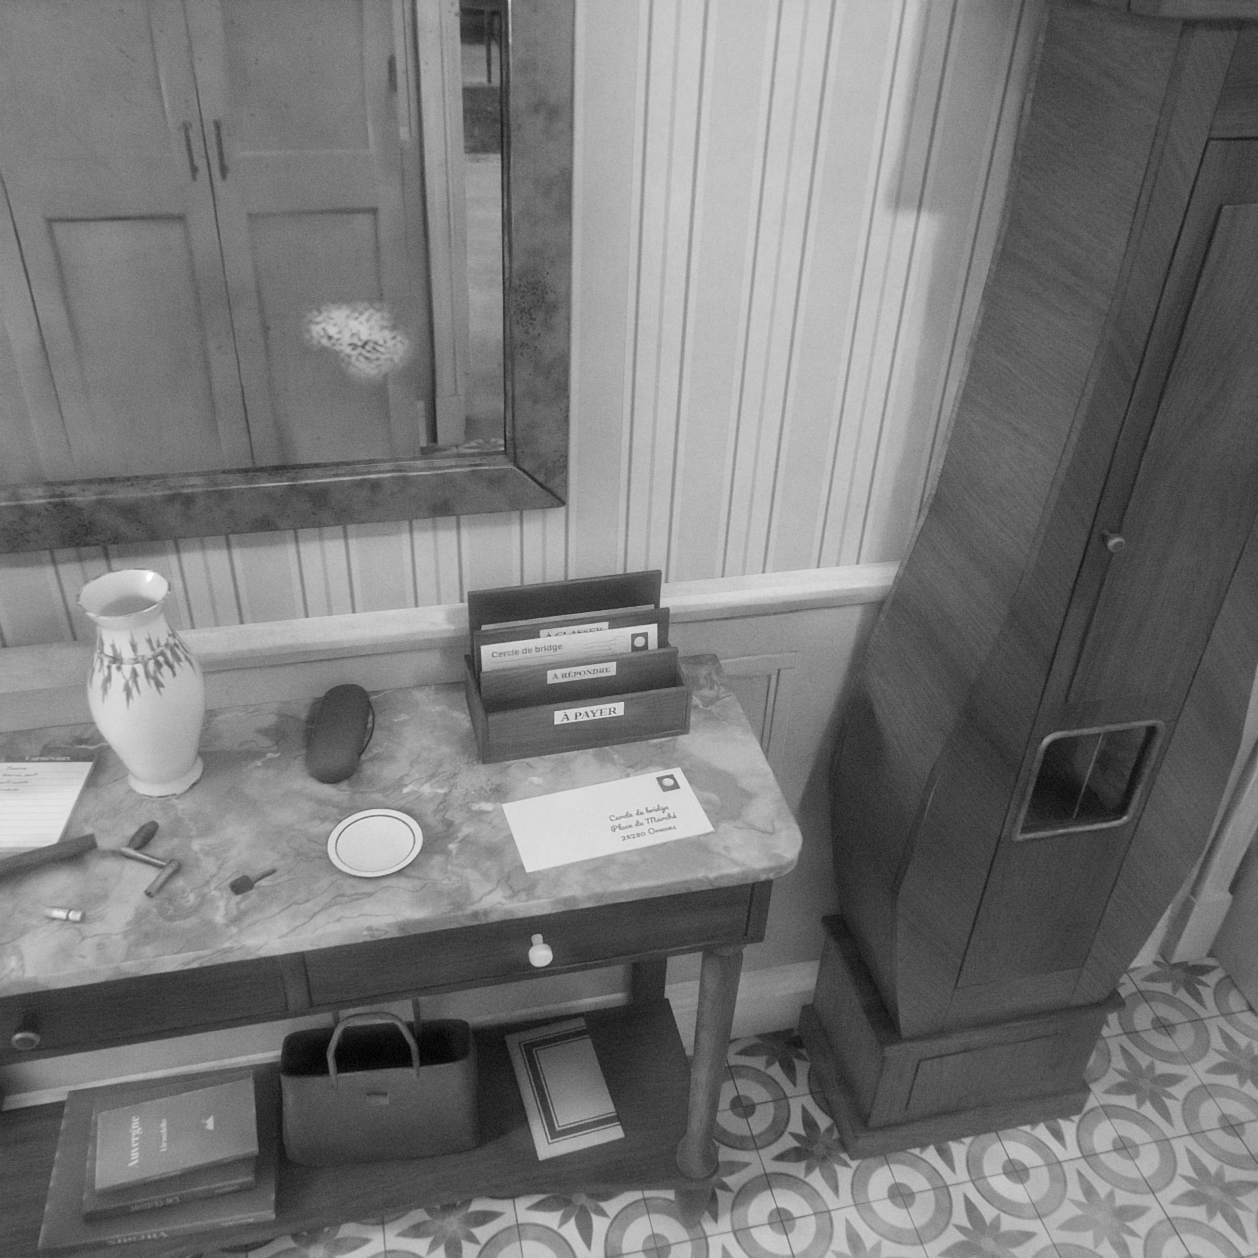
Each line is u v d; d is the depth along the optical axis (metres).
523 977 1.428
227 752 1.477
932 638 1.554
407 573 1.501
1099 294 1.222
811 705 1.783
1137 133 1.137
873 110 1.304
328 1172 1.786
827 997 2.080
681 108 1.257
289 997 1.357
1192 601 1.441
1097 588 1.399
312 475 1.363
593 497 1.499
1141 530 1.358
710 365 1.432
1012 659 1.434
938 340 1.483
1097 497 1.322
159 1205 1.709
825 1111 2.068
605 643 1.517
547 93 1.185
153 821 1.356
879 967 1.836
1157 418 1.274
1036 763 1.542
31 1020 1.275
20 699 1.478
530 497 1.439
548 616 1.530
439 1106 1.747
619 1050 1.971
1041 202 1.304
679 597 1.597
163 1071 1.910
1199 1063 2.173
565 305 1.313
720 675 1.637
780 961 2.114
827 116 1.296
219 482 1.342
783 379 1.465
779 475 1.542
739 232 1.348
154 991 1.304
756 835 1.397
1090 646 1.445
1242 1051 2.197
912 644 1.598
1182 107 1.087
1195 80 1.075
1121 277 1.186
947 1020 1.838
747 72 1.252
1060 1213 1.938
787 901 2.026
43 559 1.382
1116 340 1.212
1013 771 1.548
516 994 2.004
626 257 1.335
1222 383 1.267
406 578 1.504
